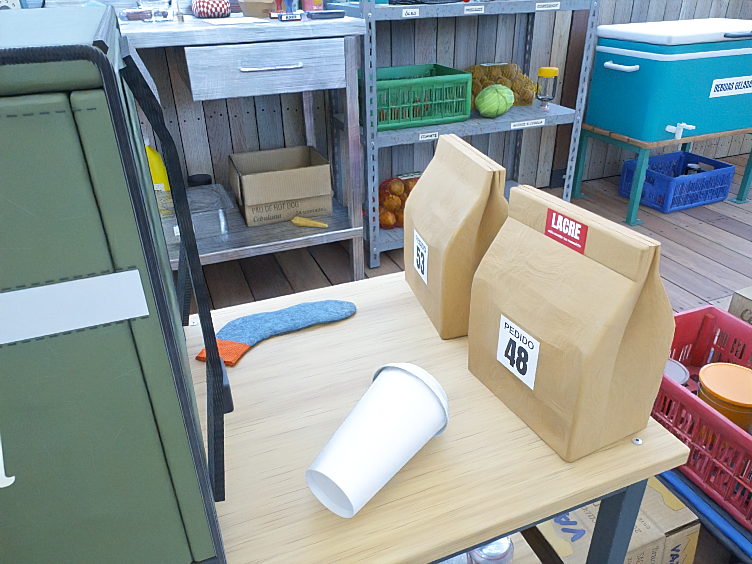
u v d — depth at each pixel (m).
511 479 0.566
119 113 0.286
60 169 0.288
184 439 0.389
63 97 0.276
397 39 2.295
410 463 0.587
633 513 0.643
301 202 1.934
